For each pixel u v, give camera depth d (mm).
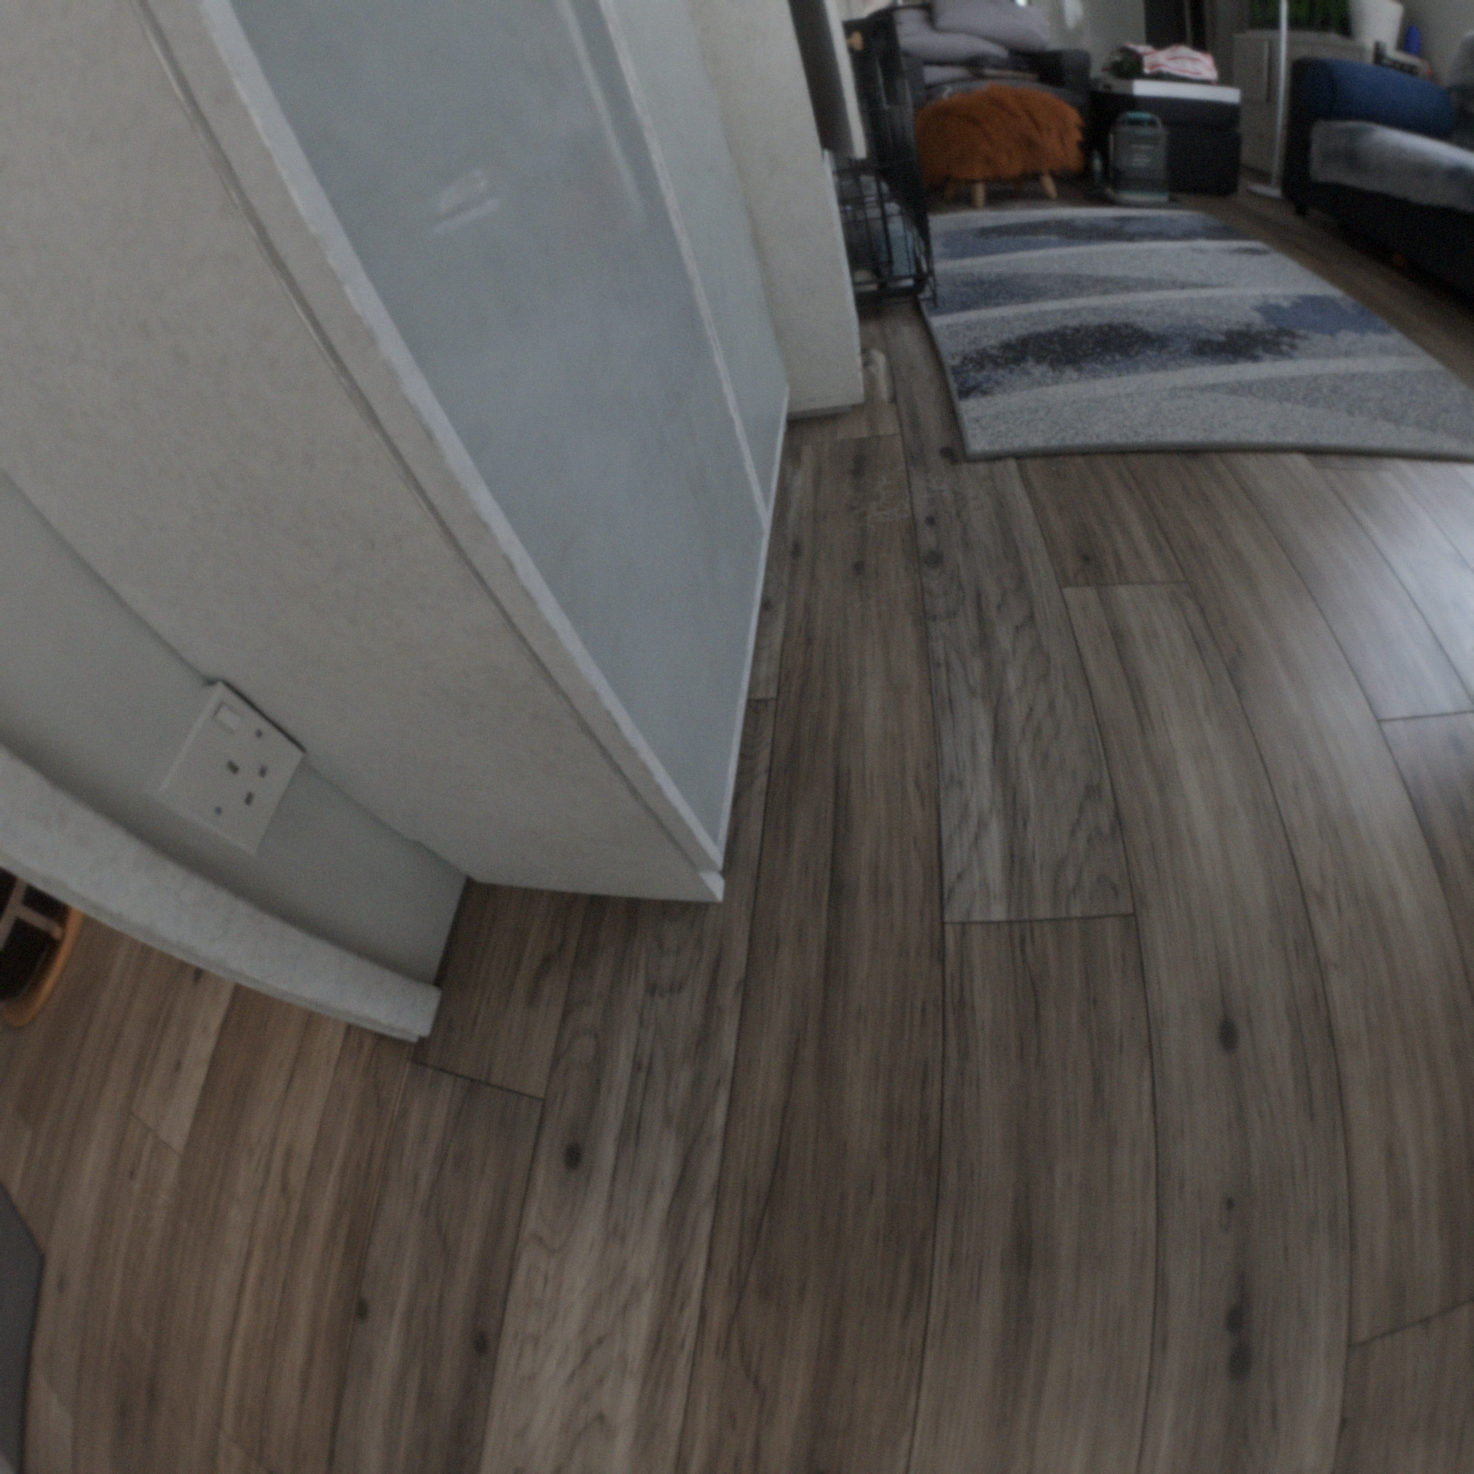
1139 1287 255
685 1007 471
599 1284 340
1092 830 472
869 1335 285
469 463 202
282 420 177
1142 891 428
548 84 236
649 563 365
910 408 947
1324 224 1360
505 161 211
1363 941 334
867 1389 259
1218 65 2201
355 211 140
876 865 508
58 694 237
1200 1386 191
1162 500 684
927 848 505
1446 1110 228
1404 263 1029
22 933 608
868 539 766
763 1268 331
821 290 808
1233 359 840
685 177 459
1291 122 1194
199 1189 413
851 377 916
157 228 115
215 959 311
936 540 735
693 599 440
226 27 77
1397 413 661
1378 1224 207
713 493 500
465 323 198
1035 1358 245
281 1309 330
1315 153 1108
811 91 756
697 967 491
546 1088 450
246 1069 502
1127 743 509
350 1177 416
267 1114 465
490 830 461
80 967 650
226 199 112
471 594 242
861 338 1174
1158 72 1389
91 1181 416
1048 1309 266
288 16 94
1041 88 1658
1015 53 1955
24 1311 266
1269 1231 243
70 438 180
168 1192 410
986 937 446
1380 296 952
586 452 292
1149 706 524
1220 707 500
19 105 67
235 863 351
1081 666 572
